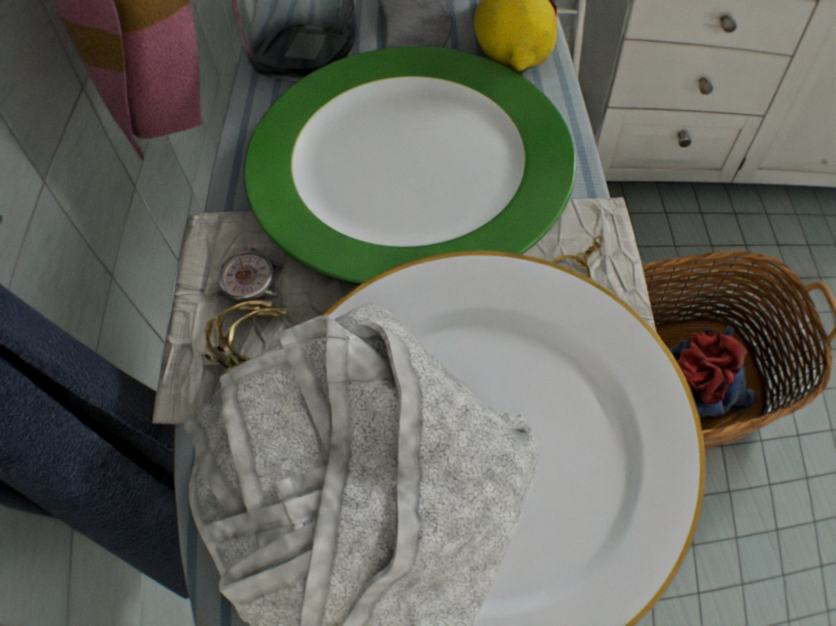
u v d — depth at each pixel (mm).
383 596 306
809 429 1284
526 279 421
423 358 351
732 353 1228
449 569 318
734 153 1436
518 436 351
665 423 378
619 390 394
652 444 375
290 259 468
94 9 494
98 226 744
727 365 1252
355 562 301
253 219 486
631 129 1378
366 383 342
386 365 350
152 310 919
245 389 355
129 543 499
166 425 518
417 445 323
